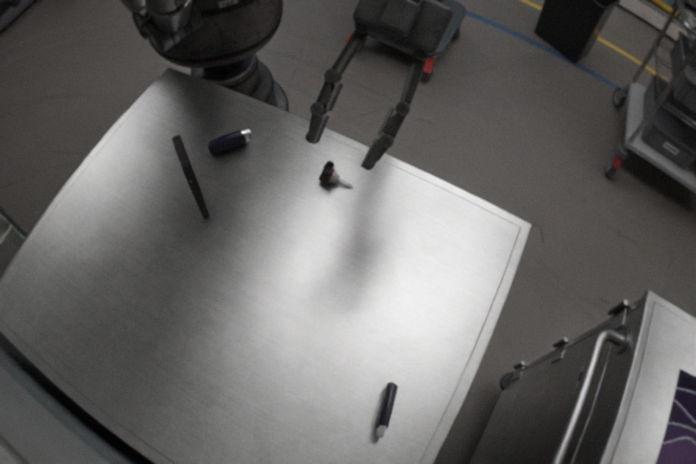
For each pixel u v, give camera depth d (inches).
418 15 17.52
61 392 31.42
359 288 28.89
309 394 26.07
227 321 27.85
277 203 31.35
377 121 84.17
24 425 20.16
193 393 25.88
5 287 28.24
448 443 60.51
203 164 32.66
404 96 19.24
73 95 87.96
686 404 24.78
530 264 72.45
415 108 85.80
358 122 83.98
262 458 24.37
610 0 81.86
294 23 96.35
